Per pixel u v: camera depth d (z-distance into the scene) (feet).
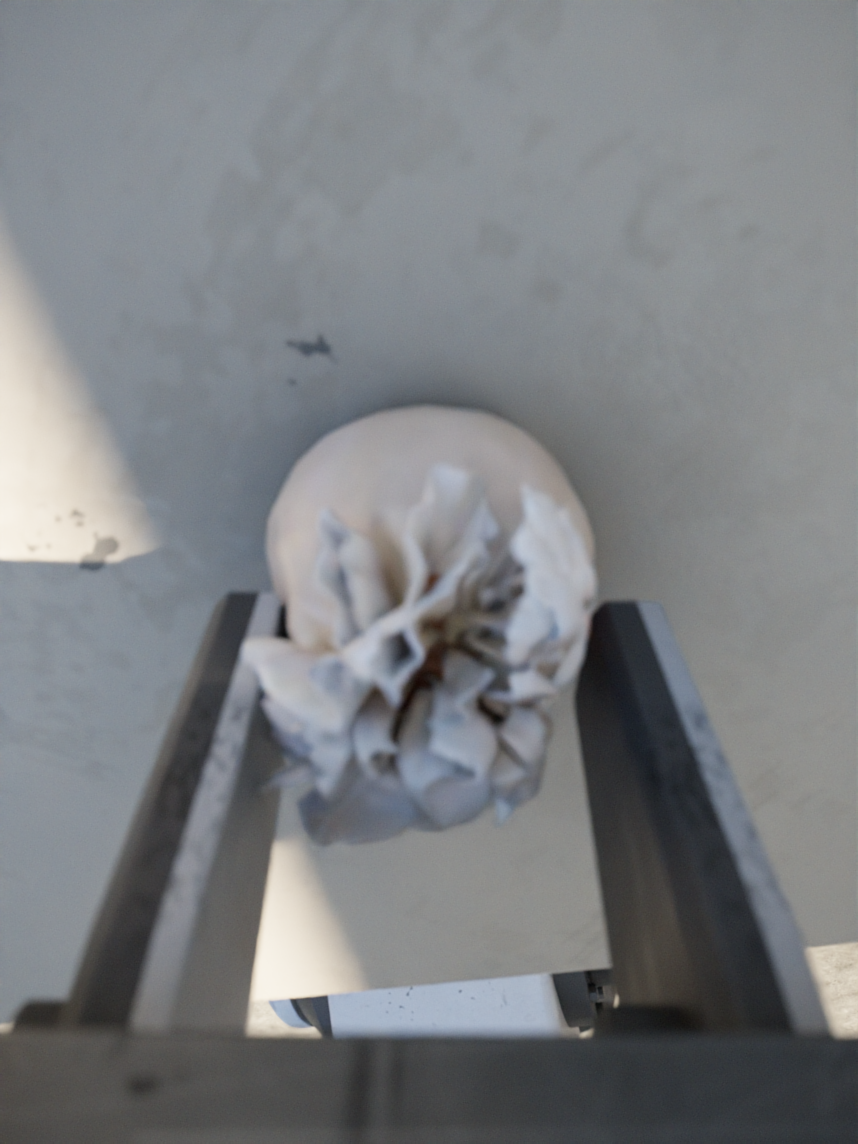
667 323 0.354
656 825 0.257
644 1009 0.230
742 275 0.343
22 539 0.414
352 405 0.375
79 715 0.478
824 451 0.385
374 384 0.369
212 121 0.314
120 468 0.393
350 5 0.294
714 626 0.440
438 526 0.274
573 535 0.274
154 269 0.343
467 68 0.304
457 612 0.289
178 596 0.432
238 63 0.303
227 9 0.294
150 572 0.424
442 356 0.362
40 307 0.352
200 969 0.221
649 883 0.259
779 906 0.227
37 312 0.353
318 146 0.318
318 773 0.284
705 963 0.216
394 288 0.347
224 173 0.323
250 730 0.283
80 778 0.506
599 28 0.297
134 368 0.366
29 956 0.607
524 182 0.324
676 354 0.361
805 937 0.587
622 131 0.314
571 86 0.307
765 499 0.399
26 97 0.310
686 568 0.420
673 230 0.334
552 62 0.303
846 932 0.584
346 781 0.288
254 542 0.414
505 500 0.305
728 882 0.233
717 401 0.372
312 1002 1.244
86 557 0.420
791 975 0.211
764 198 0.327
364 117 0.313
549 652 0.286
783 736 0.482
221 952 0.246
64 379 0.369
